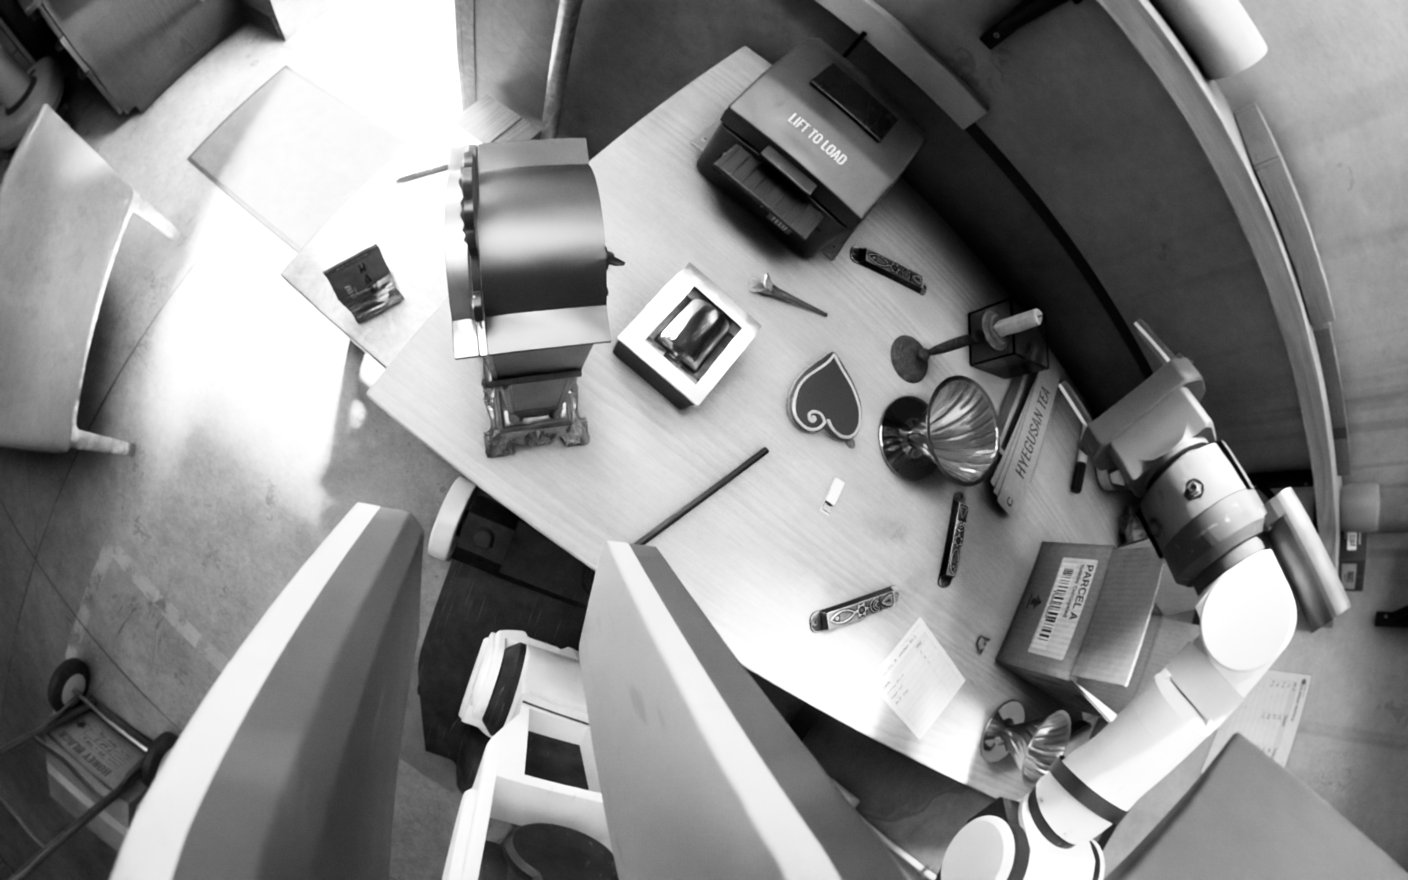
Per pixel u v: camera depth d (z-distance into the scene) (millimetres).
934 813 849
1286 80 164
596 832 441
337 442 1117
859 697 520
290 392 1080
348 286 634
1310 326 235
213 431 995
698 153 509
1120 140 366
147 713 818
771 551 498
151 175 899
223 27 911
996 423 500
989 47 368
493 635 943
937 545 567
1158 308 490
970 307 619
